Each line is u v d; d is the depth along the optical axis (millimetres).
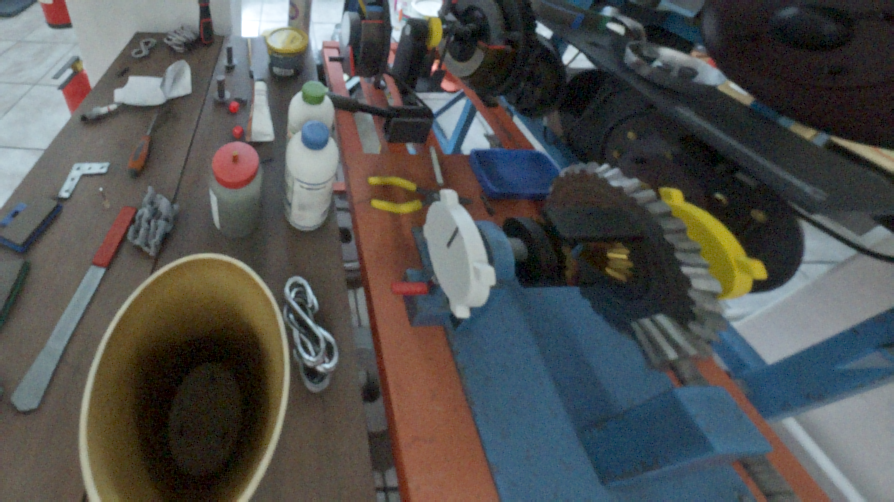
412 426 291
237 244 433
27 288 374
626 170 586
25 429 278
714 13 445
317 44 2147
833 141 1410
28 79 1698
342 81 768
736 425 199
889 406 507
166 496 225
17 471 257
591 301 330
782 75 370
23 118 1456
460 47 695
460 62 690
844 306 559
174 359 303
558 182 382
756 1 395
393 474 632
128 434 236
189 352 313
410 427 290
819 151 387
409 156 575
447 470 268
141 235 412
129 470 218
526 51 559
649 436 226
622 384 311
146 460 240
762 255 436
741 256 283
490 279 264
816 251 1033
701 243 305
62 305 361
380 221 469
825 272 585
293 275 403
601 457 258
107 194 487
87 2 906
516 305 372
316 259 420
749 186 455
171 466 257
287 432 285
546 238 304
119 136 588
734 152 384
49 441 273
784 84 374
